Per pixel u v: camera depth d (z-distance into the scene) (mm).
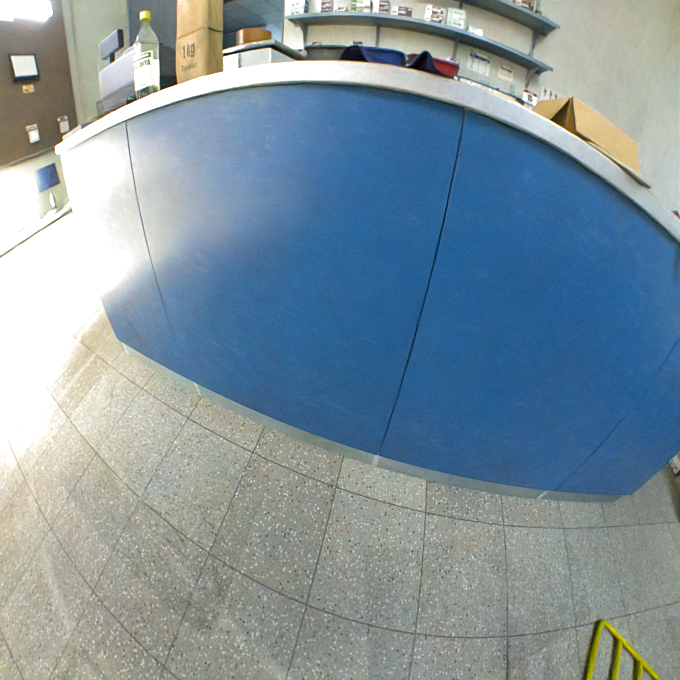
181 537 593
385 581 596
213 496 707
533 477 655
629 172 205
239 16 3398
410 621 516
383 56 506
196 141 405
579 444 531
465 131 300
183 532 605
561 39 1042
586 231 296
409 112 310
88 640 283
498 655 411
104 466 658
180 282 623
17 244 725
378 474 835
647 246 247
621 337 348
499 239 364
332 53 528
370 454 822
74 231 1154
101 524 522
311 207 430
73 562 399
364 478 822
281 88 330
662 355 313
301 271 505
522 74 1357
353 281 486
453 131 306
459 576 596
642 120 990
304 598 549
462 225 374
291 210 442
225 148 403
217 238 516
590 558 541
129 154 445
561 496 713
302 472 816
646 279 272
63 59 706
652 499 618
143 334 844
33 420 641
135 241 593
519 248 359
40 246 898
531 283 380
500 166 308
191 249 552
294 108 345
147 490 658
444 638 474
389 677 411
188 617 445
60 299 1133
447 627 495
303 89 326
